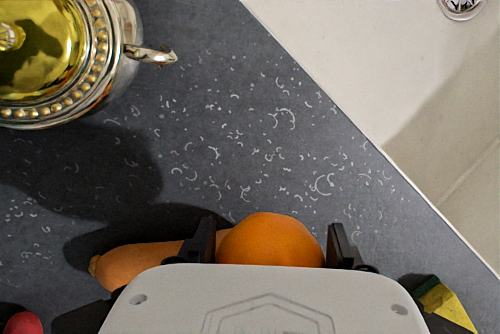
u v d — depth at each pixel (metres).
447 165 0.628
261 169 0.312
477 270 0.386
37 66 0.164
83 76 0.179
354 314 0.131
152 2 0.271
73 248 0.288
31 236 0.280
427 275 0.372
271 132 0.309
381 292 0.144
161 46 0.209
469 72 0.606
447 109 0.608
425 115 0.601
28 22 0.159
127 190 0.290
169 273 0.147
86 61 0.178
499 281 0.396
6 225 0.274
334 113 0.318
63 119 0.186
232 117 0.299
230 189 0.309
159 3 0.272
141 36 0.225
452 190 0.635
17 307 0.286
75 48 0.169
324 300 0.136
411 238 0.359
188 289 0.138
